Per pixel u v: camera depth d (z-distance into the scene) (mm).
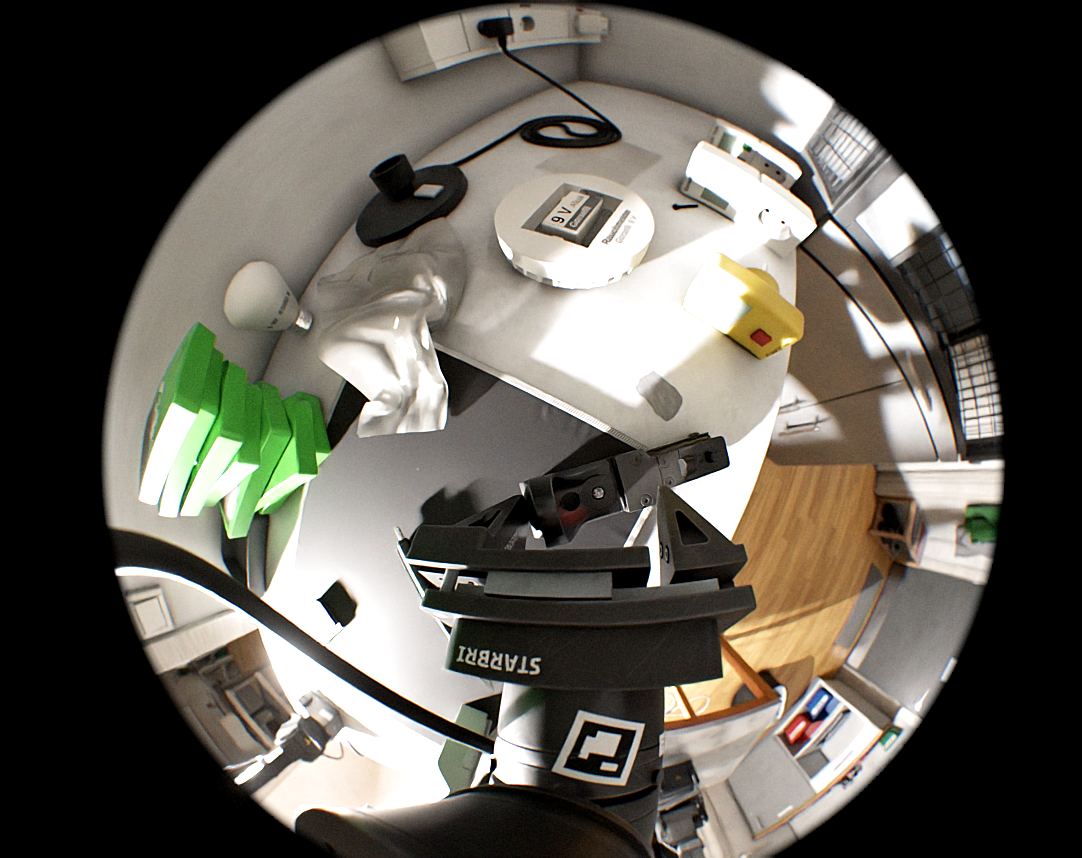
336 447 174
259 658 1080
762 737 902
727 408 166
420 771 296
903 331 133
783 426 651
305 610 172
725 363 167
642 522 163
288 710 502
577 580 78
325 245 177
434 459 170
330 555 171
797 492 980
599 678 56
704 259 170
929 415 154
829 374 356
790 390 497
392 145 141
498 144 185
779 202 113
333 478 173
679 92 156
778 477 989
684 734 283
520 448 168
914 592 519
